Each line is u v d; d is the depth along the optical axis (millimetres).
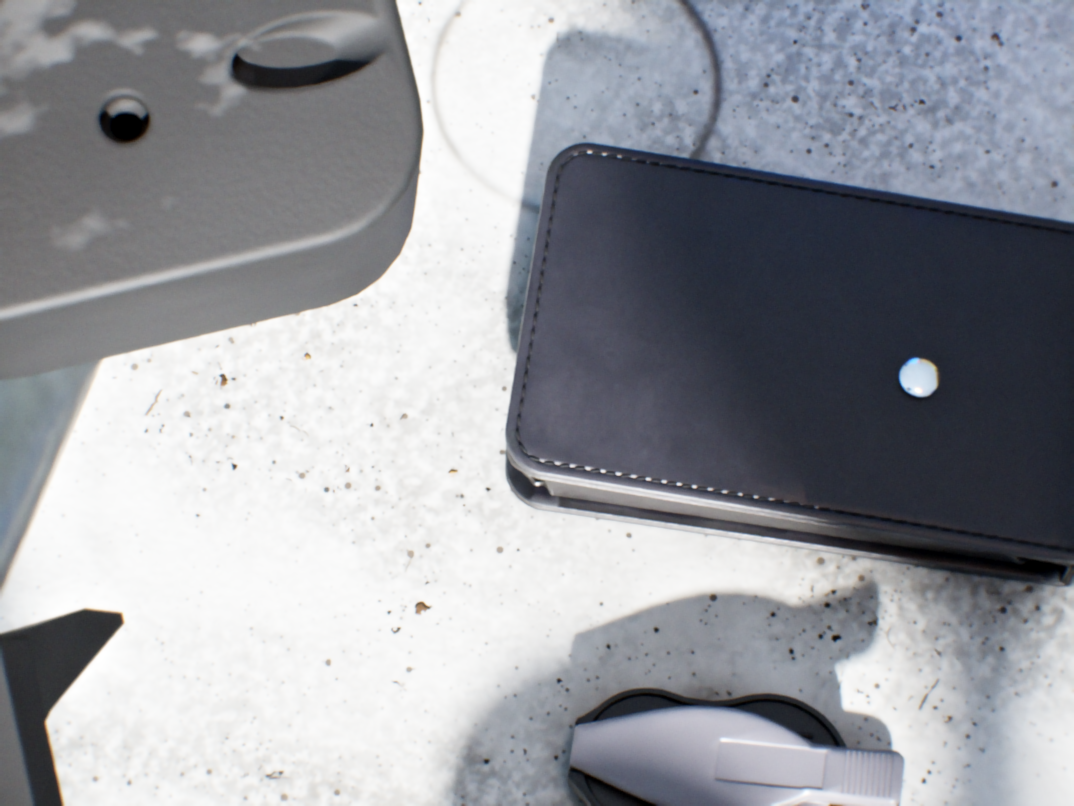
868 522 563
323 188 230
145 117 232
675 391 570
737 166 612
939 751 566
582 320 575
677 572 579
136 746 565
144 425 589
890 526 563
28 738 293
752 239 583
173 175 229
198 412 591
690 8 625
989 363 577
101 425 589
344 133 231
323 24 233
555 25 624
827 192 588
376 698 569
